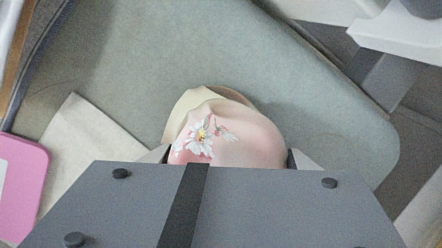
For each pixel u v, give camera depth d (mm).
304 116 286
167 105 265
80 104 252
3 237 263
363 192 127
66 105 249
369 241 99
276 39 266
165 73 258
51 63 243
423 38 114
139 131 268
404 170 385
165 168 143
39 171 253
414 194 352
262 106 278
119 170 135
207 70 263
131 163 146
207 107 204
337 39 920
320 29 955
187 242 94
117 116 262
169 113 267
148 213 112
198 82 264
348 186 131
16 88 242
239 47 262
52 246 93
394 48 136
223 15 254
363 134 301
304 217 112
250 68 268
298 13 238
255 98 275
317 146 296
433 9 108
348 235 102
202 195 124
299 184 133
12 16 184
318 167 200
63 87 249
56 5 231
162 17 247
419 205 353
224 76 266
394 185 385
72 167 265
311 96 283
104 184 128
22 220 262
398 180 384
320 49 1163
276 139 210
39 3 228
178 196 119
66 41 240
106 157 267
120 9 240
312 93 282
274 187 130
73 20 237
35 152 248
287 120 285
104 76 252
